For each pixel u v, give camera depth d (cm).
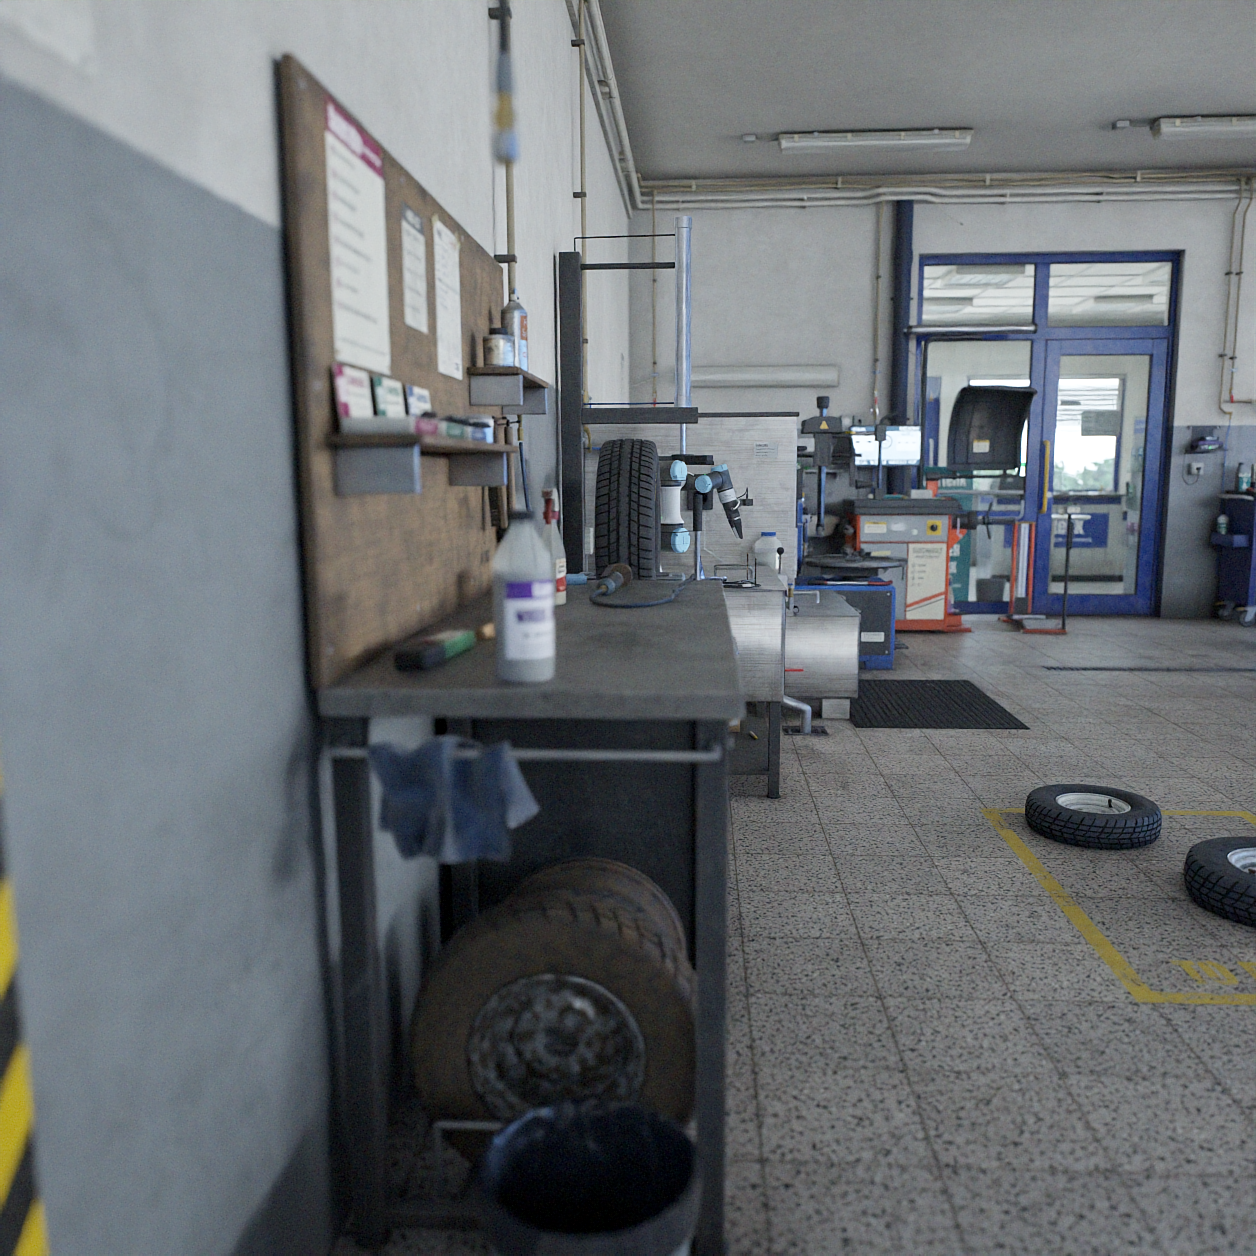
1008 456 810.2
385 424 151.6
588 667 165.5
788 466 492.0
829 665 504.8
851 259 818.7
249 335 131.9
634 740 225.8
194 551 117.8
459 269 233.4
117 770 102.4
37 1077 90.1
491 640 192.2
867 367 830.0
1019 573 821.4
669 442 493.6
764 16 522.8
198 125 118.3
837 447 840.6
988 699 547.4
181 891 115.1
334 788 153.5
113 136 101.1
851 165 780.8
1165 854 329.1
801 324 828.2
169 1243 112.7
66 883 94.1
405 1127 194.2
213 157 121.9
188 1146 116.9
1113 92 630.9
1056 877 311.2
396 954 197.4
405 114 201.1
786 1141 189.6
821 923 280.6
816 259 820.2
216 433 123.0
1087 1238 165.2
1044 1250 162.8
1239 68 593.5
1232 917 278.4
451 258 225.1
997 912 286.9
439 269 214.8
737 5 510.2
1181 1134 190.9
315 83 145.8
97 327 98.6
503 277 285.5
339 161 155.4
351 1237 166.4
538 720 226.5
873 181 803.2
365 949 157.0
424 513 204.6
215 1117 123.4
